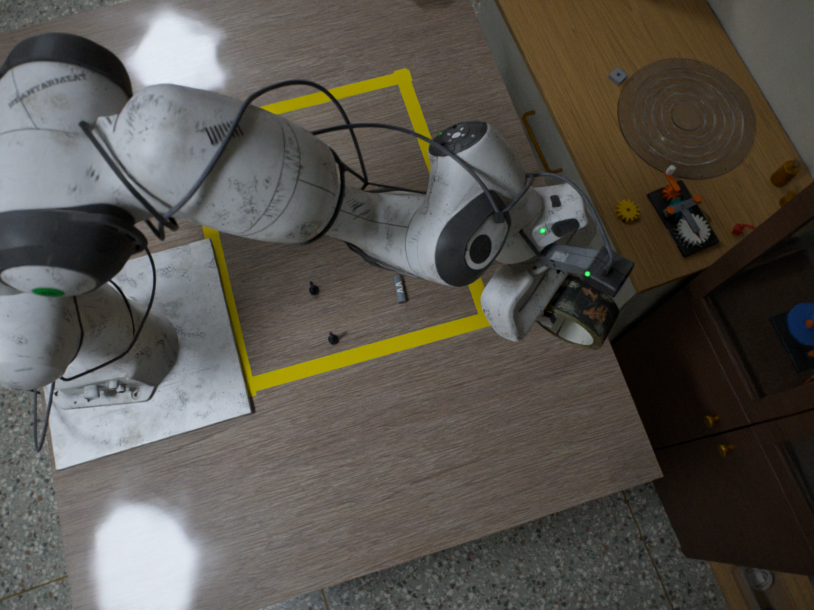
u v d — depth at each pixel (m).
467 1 1.360
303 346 1.145
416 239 0.725
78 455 1.076
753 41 1.449
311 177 0.561
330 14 1.348
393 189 0.808
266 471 1.083
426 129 1.271
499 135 0.733
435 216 0.714
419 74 1.307
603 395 1.123
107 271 0.522
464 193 0.714
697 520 1.675
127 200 0.512
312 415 1.110
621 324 1.676
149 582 1.032
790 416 1.161
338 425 1.106
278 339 1.148
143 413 1.096
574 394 1.124
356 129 1.270
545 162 1.522
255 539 1.052
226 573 1.037
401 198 0.774
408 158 1.252
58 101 0.507
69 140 0.501
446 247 0.704
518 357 1.142
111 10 1.348
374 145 1.260
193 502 1.068
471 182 0.716
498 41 1.635
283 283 1.178
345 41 1.329
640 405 1.790
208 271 1.170
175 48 1.322
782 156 1.414
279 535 1.054
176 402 1.102
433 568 1.878
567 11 1.520
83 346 0.849
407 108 1.284
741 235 1.360
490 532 1.058
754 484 1.352
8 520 1.906
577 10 1.521
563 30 1.505
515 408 1.116
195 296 1.156
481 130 0.717
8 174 0.487
